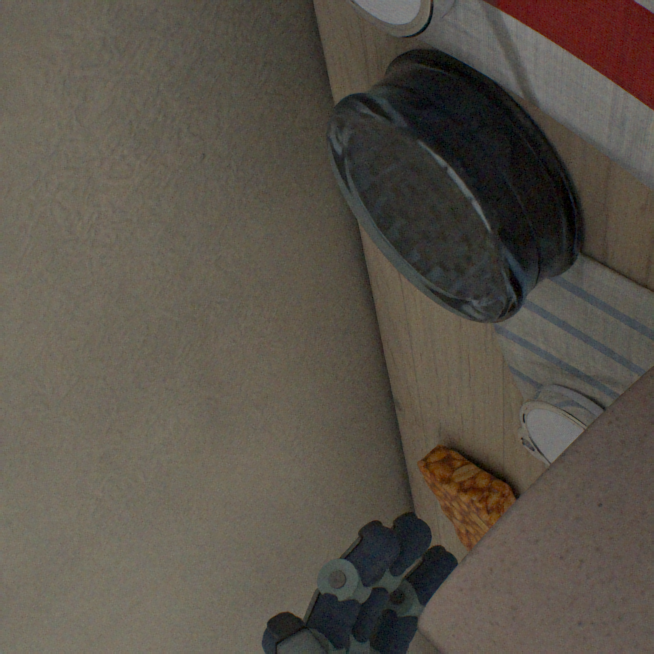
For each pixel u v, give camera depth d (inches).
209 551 15.84
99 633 14.98
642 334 9.15
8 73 8.24
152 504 13.81
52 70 8.56
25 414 10.95
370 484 18.63
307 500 17.19
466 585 7.21
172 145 10.15
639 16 6.52
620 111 7.33
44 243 9.70
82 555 13.35
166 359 12.18
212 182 10.90
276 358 13.86
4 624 13.01
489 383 12.97
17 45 8.14
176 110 9.90
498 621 7.11
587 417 10.65
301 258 12.89
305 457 16.18
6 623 13.03
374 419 17.10
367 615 11.95
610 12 6.71
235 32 9.81
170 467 13.61
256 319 13.00
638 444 6.94
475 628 7.28
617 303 9.15
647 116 7.12
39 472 11.71
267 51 10.27
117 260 10.58
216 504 15.09
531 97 8.10
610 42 6.92
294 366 14.29
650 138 7.26
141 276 10.99
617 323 9.38
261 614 18.81
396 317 13.99
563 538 6.85
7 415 10.75
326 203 12.57
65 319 10.54
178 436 13.32
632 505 6.78
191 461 13.85
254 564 17.27
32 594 13.07
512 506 7.02
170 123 9.95
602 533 6.77
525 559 6.94
